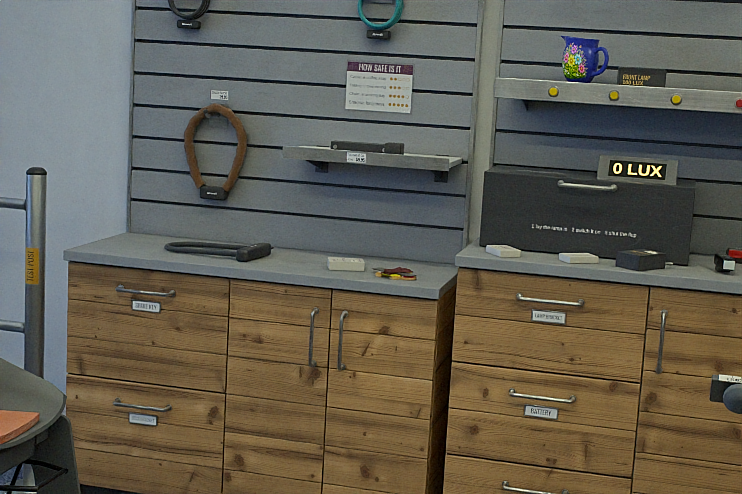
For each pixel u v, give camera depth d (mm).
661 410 3188
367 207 3741
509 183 3355
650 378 3183
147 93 3868
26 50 3988
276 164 3794
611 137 3545
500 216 3374
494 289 3253
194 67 3817
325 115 3734
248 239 3851
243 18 3756
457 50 3607
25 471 3826
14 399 2279
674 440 3190
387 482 3435
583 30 3523
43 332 3775
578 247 3332
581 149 3558
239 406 3515
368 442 3432
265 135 3790
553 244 3348
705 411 3160
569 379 3236
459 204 3669
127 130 3939
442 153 3660
